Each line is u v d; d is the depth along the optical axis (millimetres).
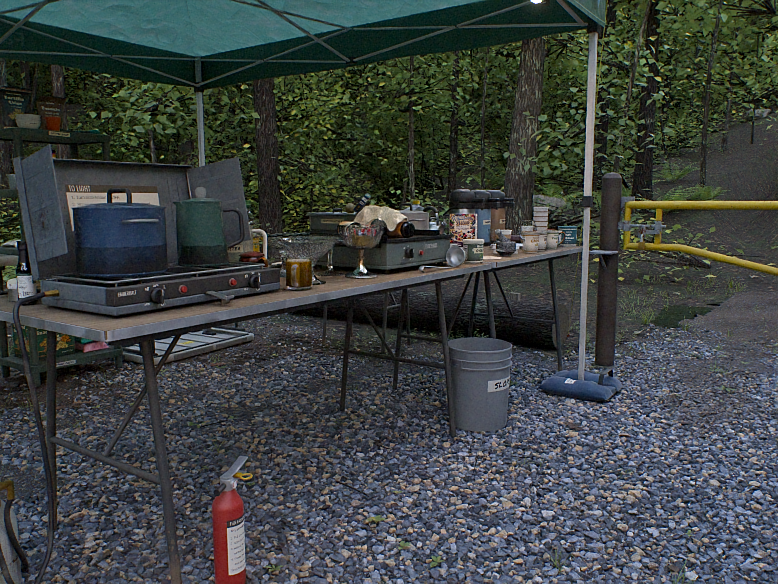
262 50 4621
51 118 3643
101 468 2519
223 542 1702
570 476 2456
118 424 3015
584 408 3227
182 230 1904
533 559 1880
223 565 1711
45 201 1629
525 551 1926
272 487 2347
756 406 3270
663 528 2057
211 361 4215
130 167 2000
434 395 3472
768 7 13108
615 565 1851
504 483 2382
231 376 3845
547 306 4556
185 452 2694
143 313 1626
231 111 12226
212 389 3599
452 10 3737
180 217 1907
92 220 1616
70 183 1838
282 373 3934
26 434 2919
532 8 3470
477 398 2886
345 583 1773
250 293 1895
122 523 2108
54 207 1598
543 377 3809
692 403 3327
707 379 3771
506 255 3222
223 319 1666
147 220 1619
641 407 3248
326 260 2594
